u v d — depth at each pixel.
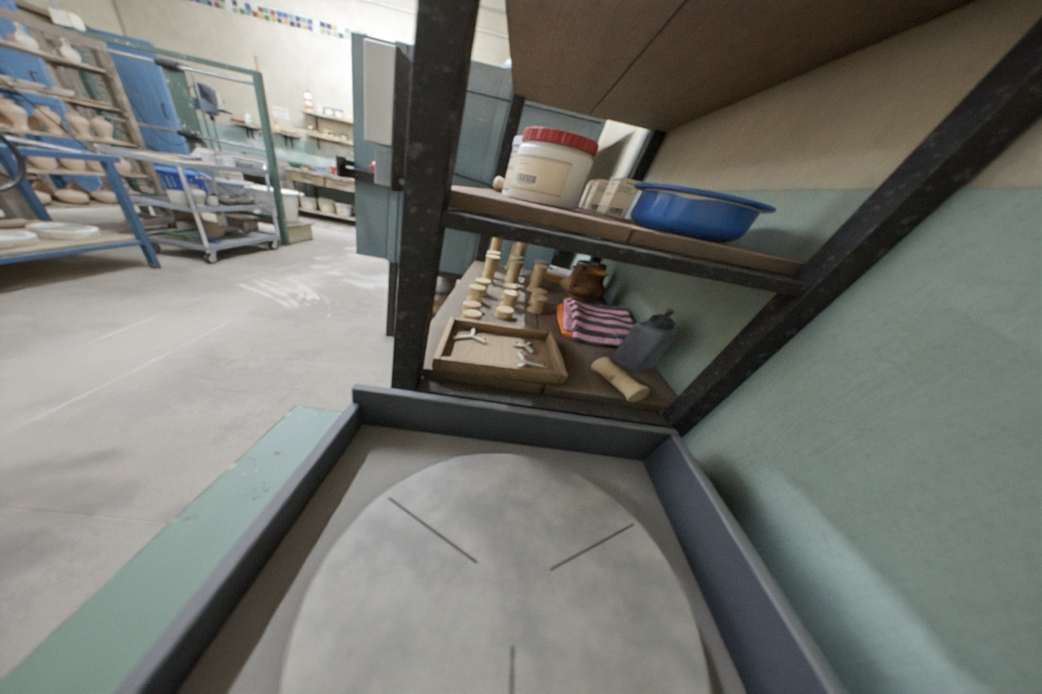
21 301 1.510
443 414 0.340
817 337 0.336
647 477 0.364
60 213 2.737
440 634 0.178
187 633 0.159
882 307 0.288
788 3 0.334
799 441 0.324
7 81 1.975
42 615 0.619
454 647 0.175
